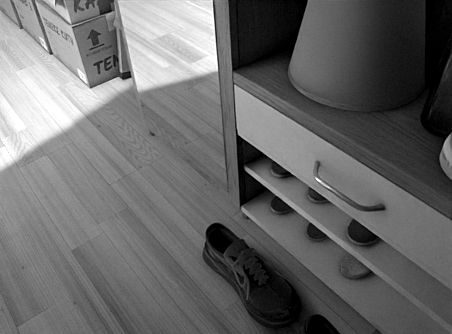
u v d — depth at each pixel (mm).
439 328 835
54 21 1656
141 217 1188
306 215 908
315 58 720
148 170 1326
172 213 1193
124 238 1138
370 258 812
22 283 1050
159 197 1240
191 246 1106
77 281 1047
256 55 859
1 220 1209
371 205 696
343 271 932
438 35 814
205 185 1265
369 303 886
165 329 944
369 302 888
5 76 1818
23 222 1199
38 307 999
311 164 776
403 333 833
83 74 1675
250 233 1126
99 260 1090
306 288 998
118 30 1596
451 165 586
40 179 1326
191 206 1207
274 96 769
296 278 1019
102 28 1595
